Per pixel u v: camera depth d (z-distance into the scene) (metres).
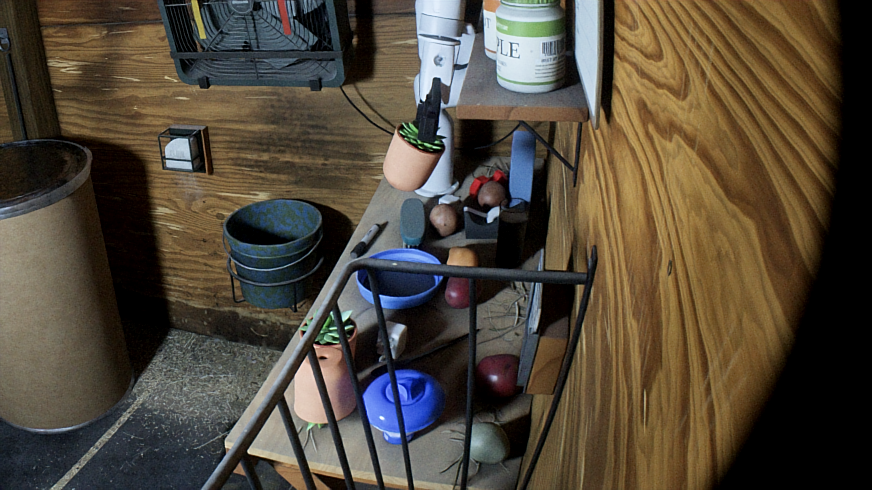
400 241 1.317
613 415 0.254
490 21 0.795
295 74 1.749
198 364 2.260
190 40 1.837
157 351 2.380
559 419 0.451
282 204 1.995
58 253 1.856
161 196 2.317
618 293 0.326
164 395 2.115
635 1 0.332
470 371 0.549
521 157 1.278
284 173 2.009
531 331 0.550
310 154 1.937
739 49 0.144
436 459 0.719
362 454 0.774
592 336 0.392
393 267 0.568
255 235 2.017
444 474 0.687
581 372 0.403
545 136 1.501
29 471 1.808
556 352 0.531
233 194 2.142
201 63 1.967
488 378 0.787
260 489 0.395
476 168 1.560
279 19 1.717
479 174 1.524
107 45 2.241
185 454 1.809
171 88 2.150
